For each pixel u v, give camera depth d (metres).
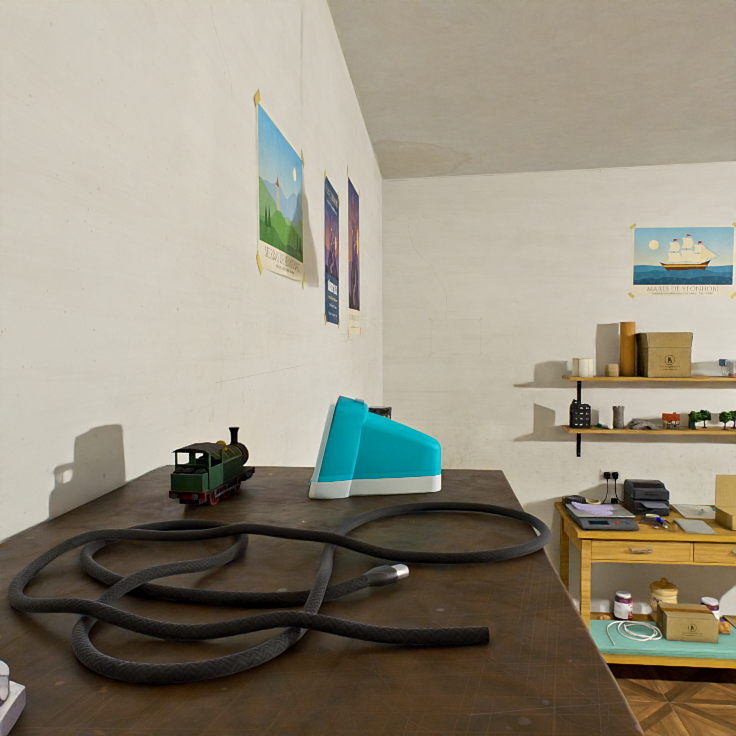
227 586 0.378
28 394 0.502
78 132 0.572
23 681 0.274
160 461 0.746
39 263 0.516
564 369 4.011
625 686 3.517
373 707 0.253
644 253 3.938
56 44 0.539
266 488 0.627
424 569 0.405
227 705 0.255
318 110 1.784
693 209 3.901
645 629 3.661
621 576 4.029
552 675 0.277
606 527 3.416
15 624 0.329
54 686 0.270
